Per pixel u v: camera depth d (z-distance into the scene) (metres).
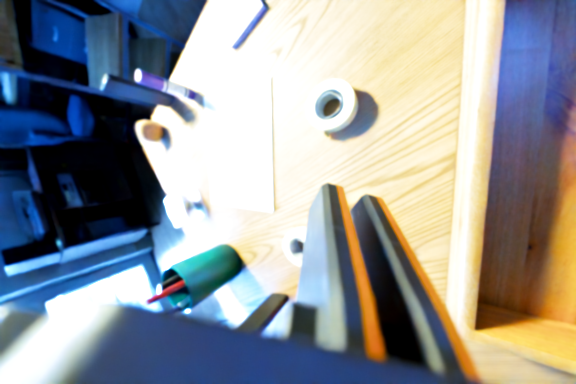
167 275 0.298
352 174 0.219
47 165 1.631
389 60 0.185
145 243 2.189
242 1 0.252
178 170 0.407
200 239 0.402
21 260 1.357
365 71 0.197
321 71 0.220
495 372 0.178
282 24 0.236
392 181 0.199
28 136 1.354
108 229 2.034
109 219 2.088
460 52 0.159
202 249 0.403
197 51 0.323
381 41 0.186
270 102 0.260
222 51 0.294
